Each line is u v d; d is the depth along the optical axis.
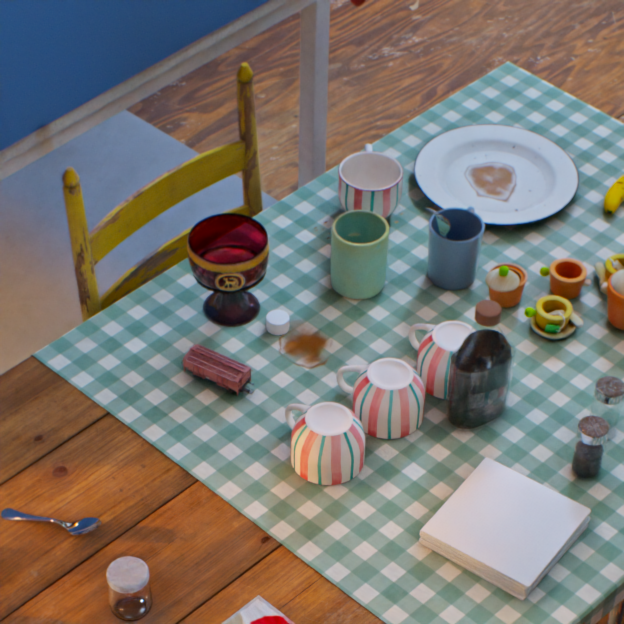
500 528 2.248
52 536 2.265
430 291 2.585
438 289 2.588
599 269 2.599
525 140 2.803
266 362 2.480
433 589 2.215
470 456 2.367
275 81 4.223
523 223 2.660
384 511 2.300
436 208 2.713
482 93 2.916
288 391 2.443
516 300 2.554
